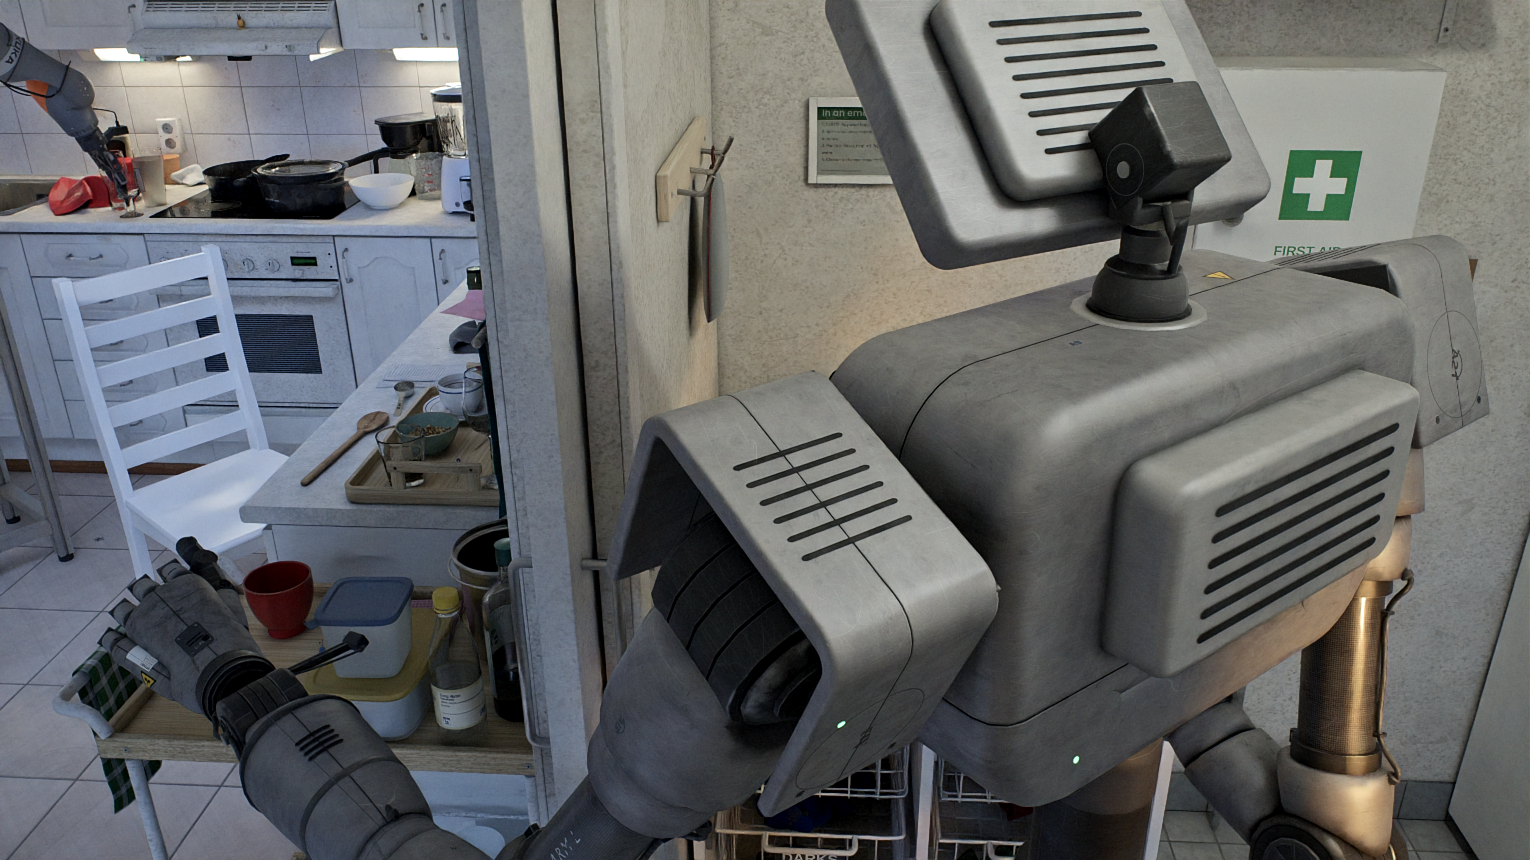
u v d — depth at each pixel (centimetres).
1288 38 194.2
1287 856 120.5
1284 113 184.4
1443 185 202.1
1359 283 107.4
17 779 270.6
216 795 265.6
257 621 190.8
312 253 368.3
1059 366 82.1
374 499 196.5
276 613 182.1
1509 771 229.9
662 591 78.5
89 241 371.4
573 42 110.8
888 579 69.4
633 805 85.2
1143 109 84.6
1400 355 98.5
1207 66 101.3
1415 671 241.8
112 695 172.1
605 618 136.8
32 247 373.5
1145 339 86.9
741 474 72.2
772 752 80.8
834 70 200.9
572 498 123.0
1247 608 85.3
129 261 373.3
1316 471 85.1
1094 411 76.7
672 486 81.1
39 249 373.6
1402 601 235.4
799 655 73.4
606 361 123.7
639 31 133.1
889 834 237.1
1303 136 185.6
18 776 271.7
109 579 349.3
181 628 146.4
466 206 359.9
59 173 425.5
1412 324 98.6
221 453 407.5
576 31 110.3
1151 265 89.8
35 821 258.4
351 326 377.5
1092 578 81.1
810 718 68.6
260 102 410.4
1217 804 128.8
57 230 367.4
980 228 85.9
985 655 79.5
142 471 411.2
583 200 116.9
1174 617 79.5
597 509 131.0
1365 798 116.5
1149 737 93.0
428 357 258.6
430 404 229.3
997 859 184.7
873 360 86.5
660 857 154.6
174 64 406.9
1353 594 108.2
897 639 67.7
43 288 379.0
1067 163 88.0
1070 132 89.2
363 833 118.1
